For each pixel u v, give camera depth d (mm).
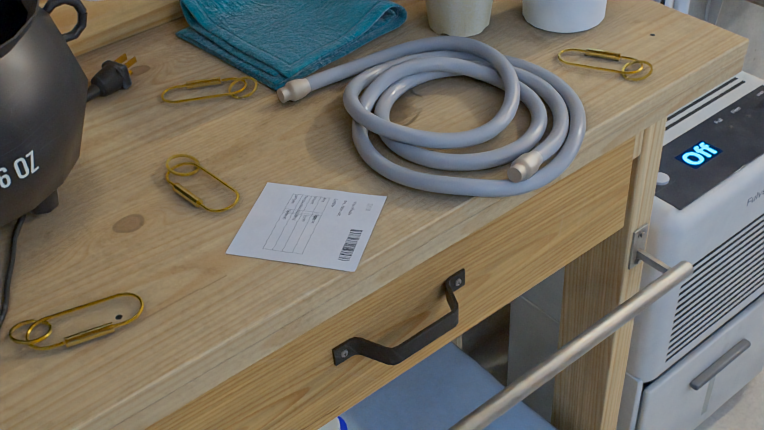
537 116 776
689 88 855
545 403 1524
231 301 642
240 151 784
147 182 756
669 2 1536
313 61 867
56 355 611
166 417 657
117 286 660
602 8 912
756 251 1315
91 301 650
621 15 934
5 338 626
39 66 629
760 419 1585
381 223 699
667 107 845
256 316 629
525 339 1486
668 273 1001
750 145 1221
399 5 921
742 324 1425
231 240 693
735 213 1202
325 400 771
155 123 825
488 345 1751
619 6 949
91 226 715
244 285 654
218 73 888
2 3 729
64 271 676
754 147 1217
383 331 778
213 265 672
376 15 908
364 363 782
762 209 1255
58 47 659
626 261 1053
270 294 645
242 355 632
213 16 936
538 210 844
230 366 629
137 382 589
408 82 834
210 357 611
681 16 926
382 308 761
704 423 1585
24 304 651
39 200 659
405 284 766
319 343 729
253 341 631
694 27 907
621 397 1344
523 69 844
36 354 613
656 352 1261
